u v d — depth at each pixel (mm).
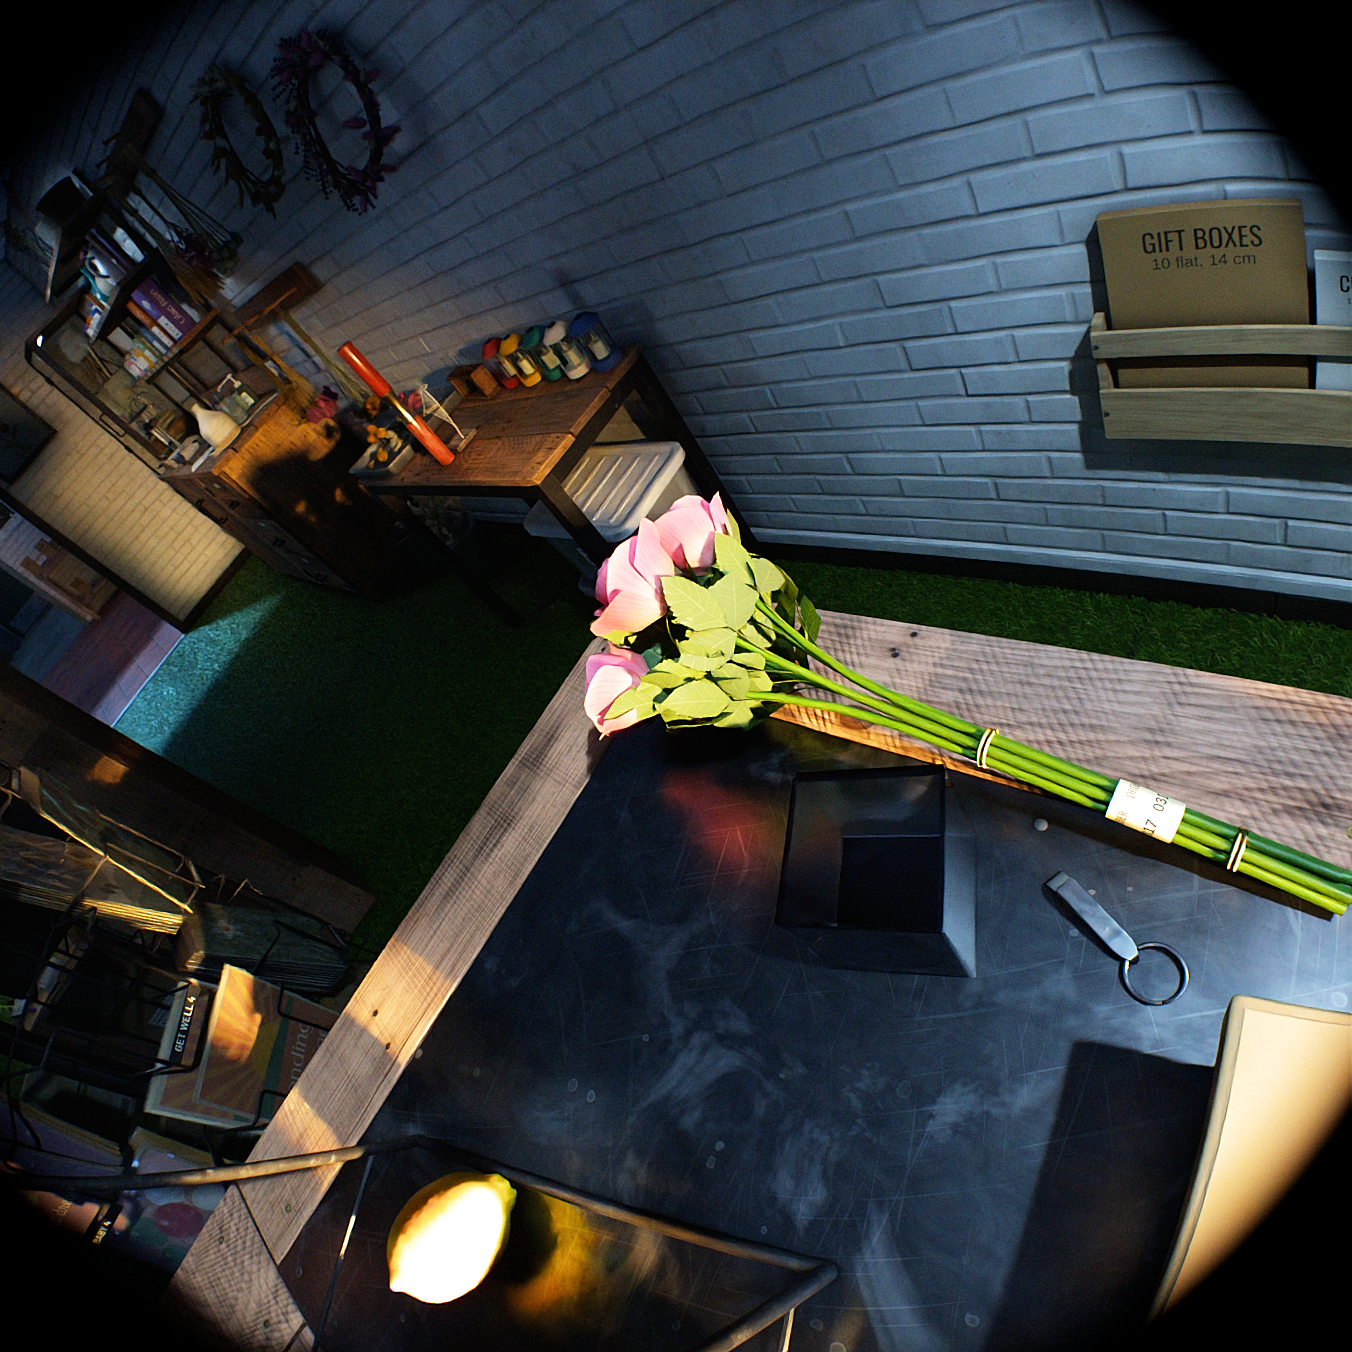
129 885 660
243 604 4333
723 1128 358
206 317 2520
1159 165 745
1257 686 340
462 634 2675
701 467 1724
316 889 1887
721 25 885
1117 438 1045
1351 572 1022
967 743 359
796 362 1363
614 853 503
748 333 1367
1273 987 268
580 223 1344
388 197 1558
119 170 1806
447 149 1341
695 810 488
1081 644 1373
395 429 1884
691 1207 341
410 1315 373
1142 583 1314
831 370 1333
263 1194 481
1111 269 864
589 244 1383
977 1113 304
